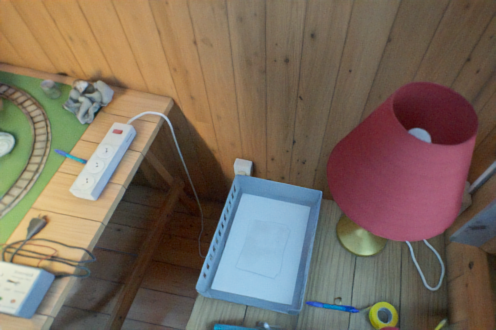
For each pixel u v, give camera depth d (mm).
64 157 985
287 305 799
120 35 974
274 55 939
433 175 519
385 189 555
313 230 895
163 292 1516
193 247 1639
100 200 928
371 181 565
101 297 1478
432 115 651
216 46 947
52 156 982
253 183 929
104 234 1626
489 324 639
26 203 899
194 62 1010
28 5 941
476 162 857
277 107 1110
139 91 1153
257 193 952
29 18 979
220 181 1595
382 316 815
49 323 776
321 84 997
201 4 847
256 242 862
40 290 765
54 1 915
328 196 1537
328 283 843
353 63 916
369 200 582
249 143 1303
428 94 594
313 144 1240
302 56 926
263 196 949
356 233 892
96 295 1480
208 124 1248
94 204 920
